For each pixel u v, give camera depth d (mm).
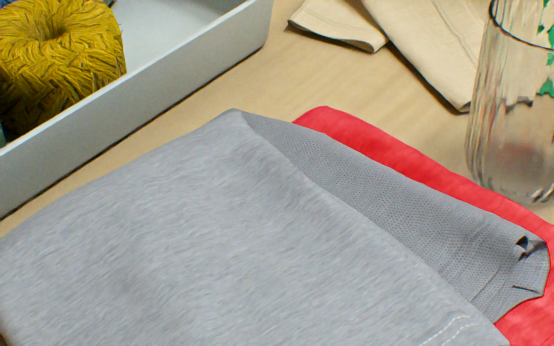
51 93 506
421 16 626
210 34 557
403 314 408
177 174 467
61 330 412
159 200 450
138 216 443
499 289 434
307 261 429
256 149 478
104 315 414
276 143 504
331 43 625
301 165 491
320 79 593
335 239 435
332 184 480
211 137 486
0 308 418
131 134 547
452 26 619
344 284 418
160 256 428
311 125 530
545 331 429
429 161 497
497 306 430
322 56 613
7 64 500
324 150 492
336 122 526
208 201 458
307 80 592
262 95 579
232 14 566
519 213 469
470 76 588
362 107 571
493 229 440
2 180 472
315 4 645
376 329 404
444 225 451
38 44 509
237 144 483
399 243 440
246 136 486
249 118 523
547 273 446
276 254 433
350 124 522
